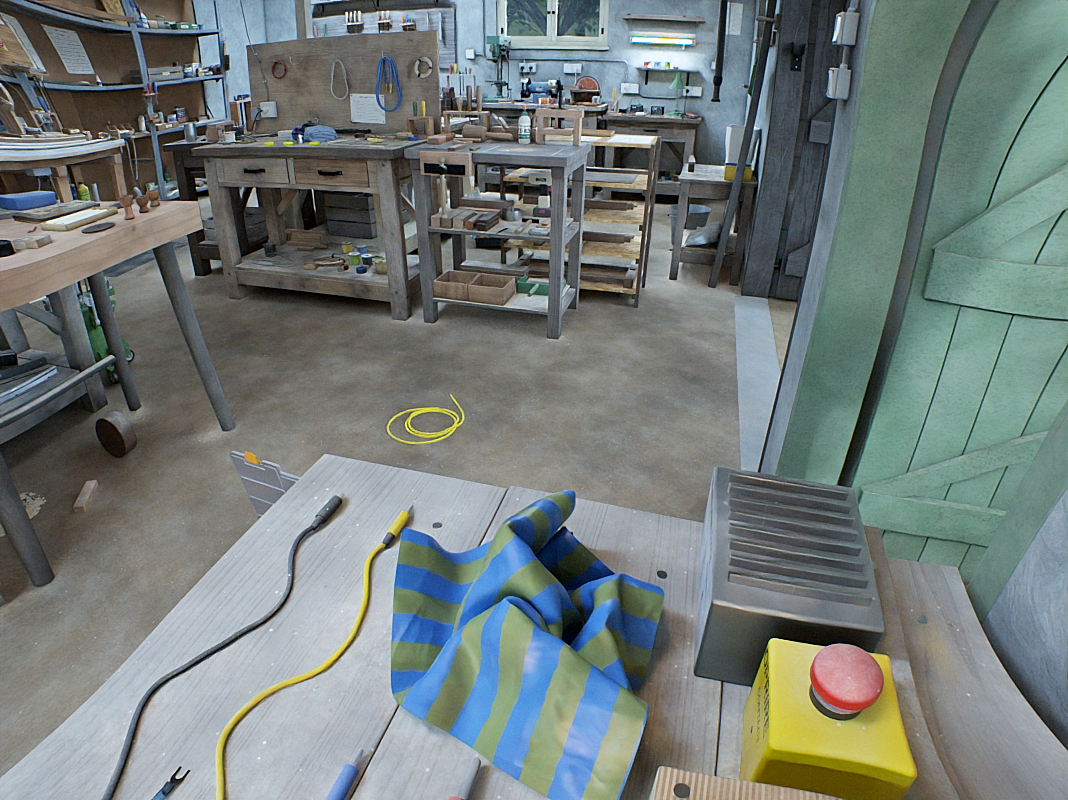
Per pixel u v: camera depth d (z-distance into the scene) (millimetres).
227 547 1713
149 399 2454
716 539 419
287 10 6454
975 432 1372
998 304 1211
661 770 267
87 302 2376
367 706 386
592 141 3074
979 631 425
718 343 2987
